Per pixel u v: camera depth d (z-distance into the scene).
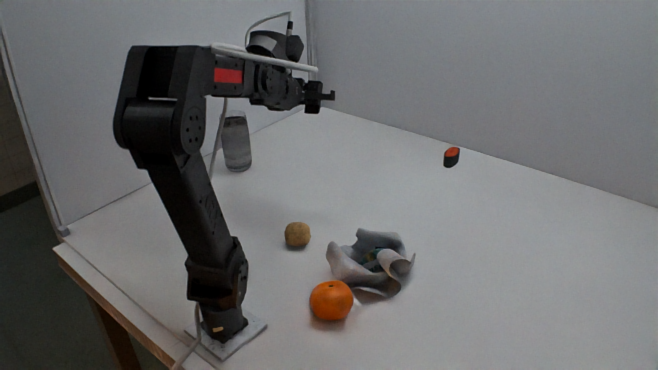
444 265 0.883
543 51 1.038
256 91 0.740
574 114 1.049
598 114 1.013
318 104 0.910
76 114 0.976
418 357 0.709
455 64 1.192
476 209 1.030
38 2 0.843
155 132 0.510
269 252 0.935
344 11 1.338
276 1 1.307
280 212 1.049
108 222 1.036
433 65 1.233
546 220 0.985
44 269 2.263
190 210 0.599
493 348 0.714
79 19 0.917
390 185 1.126
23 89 0.874
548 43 1.023
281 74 0.822
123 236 0.991
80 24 0.922
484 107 1.190
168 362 0.757
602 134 1.025
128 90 0.525
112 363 1.781
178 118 0.506
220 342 0.735
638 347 0.688
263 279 0.870
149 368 1.763
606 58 0.955
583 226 0.961
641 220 0.966
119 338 1.159
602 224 0.963
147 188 1.153
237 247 0.713
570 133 1.073
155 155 0.557
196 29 1.141
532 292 0.811
